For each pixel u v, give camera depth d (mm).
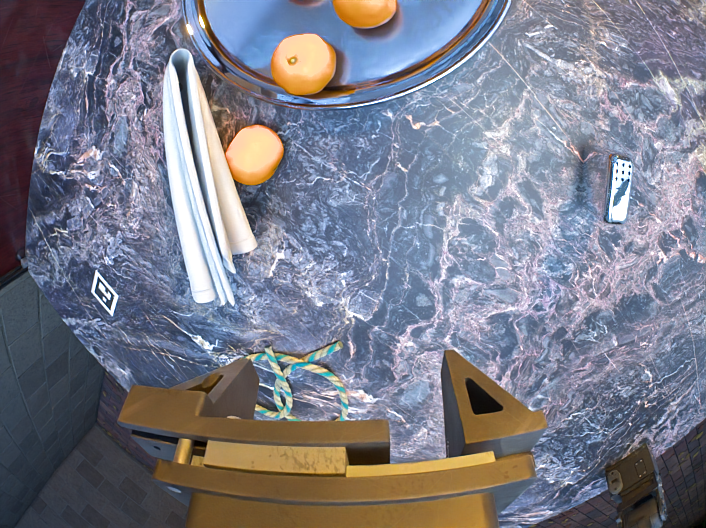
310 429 88
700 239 257
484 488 69
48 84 355
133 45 316
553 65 245
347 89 296
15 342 783
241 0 276
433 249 350
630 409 374
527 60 251
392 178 330
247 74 306
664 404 356
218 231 277
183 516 2683
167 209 405
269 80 308
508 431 105
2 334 681
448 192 323
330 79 281
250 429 88
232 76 306
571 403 391
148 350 541
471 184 314
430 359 407
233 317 451
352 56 287
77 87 357
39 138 415
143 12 294
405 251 358
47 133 405
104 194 422
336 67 294
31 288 770
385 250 363
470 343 386
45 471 1688
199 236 308
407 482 73
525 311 354
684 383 333
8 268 519
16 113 321
